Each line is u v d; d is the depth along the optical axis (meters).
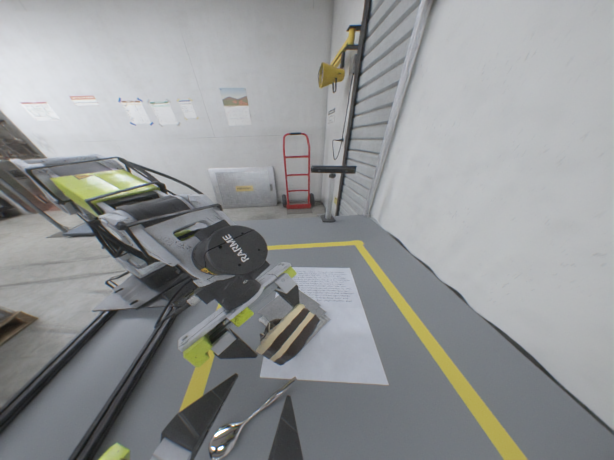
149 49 1.646
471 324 0.359
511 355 0.308
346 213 1.516
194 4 1.489
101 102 1.882
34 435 0.239
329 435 0.232
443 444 0.222
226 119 2.055
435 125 0.455
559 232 0.258
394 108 0.565
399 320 0.372
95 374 0.301
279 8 1.531
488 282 0.360
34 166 0.190
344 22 1.340
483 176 0.356
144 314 0.403
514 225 0.312
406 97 0.546
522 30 0.280
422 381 0.279
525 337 0.313
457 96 0.393
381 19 0.808
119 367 0.309
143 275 0.406
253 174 2.485
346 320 0.375
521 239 0.307
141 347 0.338
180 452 0.114
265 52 1.706
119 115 1.967
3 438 0.238
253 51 1.697
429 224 0.495
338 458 0.215
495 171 0.335
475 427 0.234
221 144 2.231
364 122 1.049
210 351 0.328
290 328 0.210
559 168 0.254
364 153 1.095
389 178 0.685
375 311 0.392
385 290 0.444
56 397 0.275
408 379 0.282
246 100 1.947
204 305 0.420
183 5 1.489
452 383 0.276
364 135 1.064
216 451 0.220
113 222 0.145
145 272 0.411
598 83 0.217
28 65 1.667
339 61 1.315
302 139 2.251
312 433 0.234
